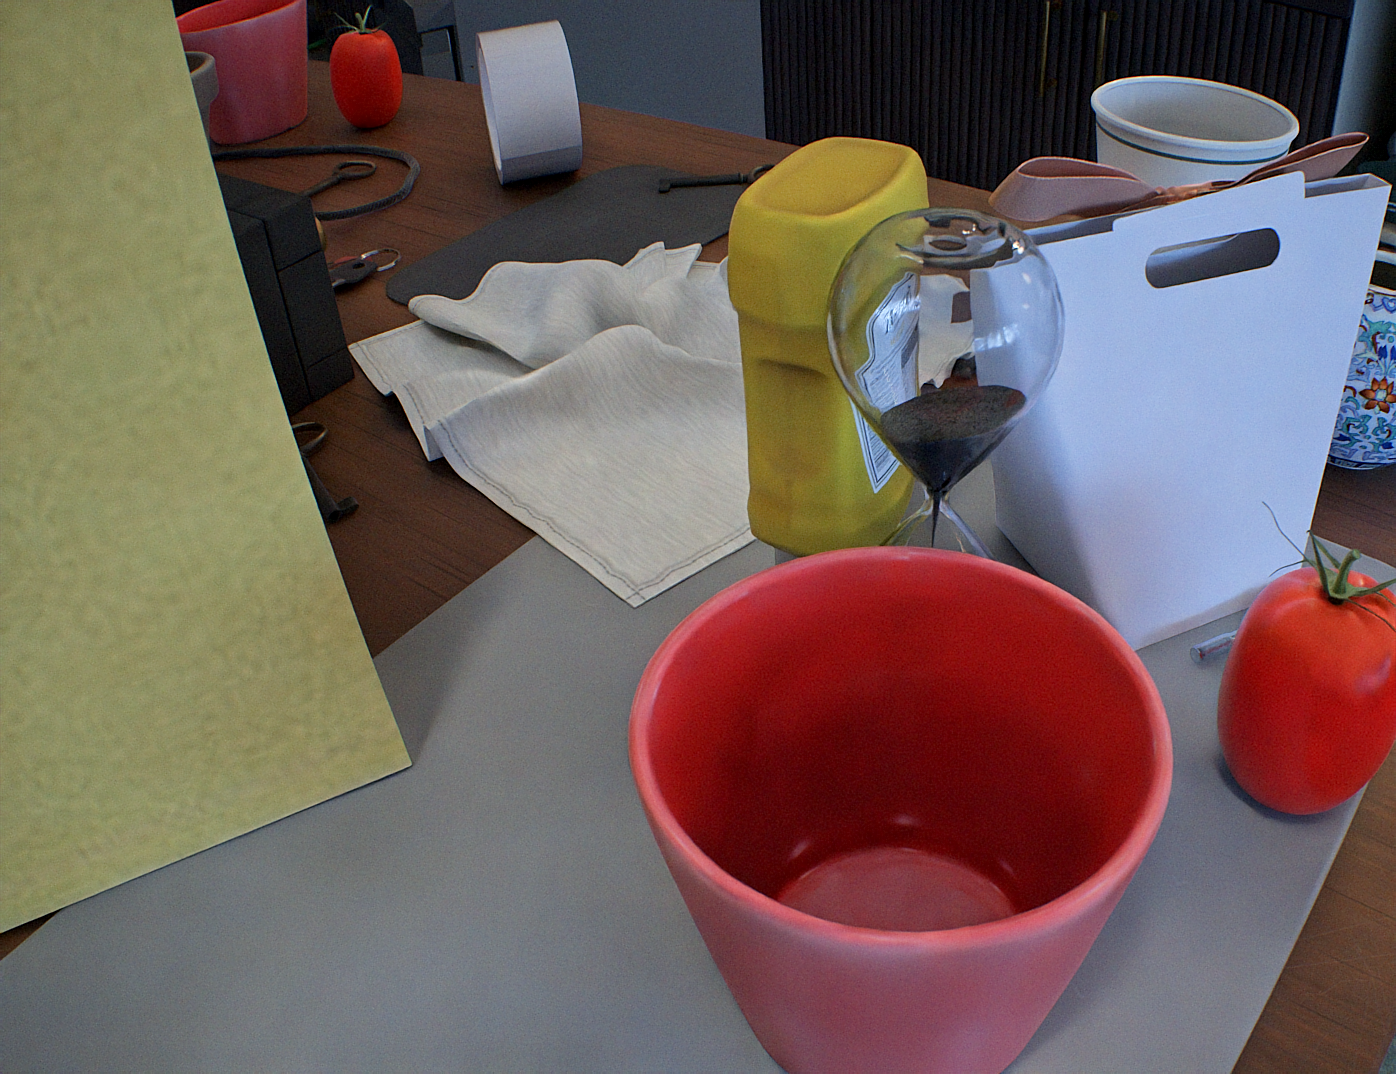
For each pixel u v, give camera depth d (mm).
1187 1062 283
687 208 668
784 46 2121
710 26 1638
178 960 306
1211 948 308
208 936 313
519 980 305
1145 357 347
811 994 225
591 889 327
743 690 281
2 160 219
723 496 458
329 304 512
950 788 313
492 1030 294
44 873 308
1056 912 206
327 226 683
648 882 329
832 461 349
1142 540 374
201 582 294
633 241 637
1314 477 396
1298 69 1614
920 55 1977
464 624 409
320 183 722
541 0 1502
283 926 316
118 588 282
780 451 354
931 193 683
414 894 325
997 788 303
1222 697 329
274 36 771
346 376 536
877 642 291
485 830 342
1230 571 396
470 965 308
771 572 275
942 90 1990
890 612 286
